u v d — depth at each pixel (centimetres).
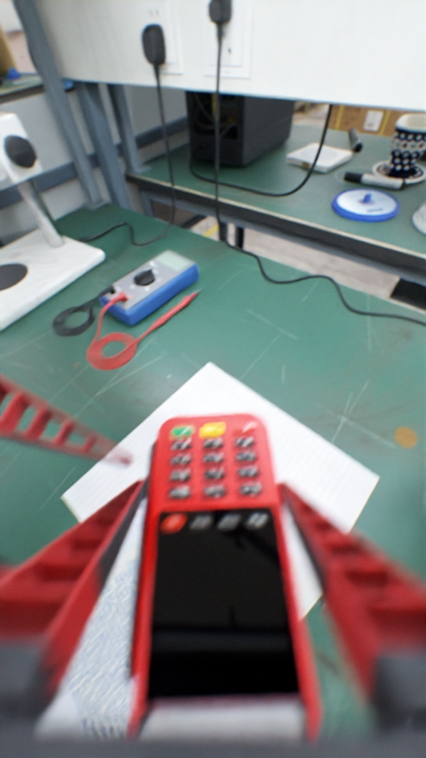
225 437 17.8
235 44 36.9
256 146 75.3
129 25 43.5
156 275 48.8
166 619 12.3
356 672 7.8
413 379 37.9
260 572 13.2
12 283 52.2
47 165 68.0
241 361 41.3
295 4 31.5
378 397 36.6
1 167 45.3
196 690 10.9
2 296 50.1
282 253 187.2
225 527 14.4
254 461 16.5
